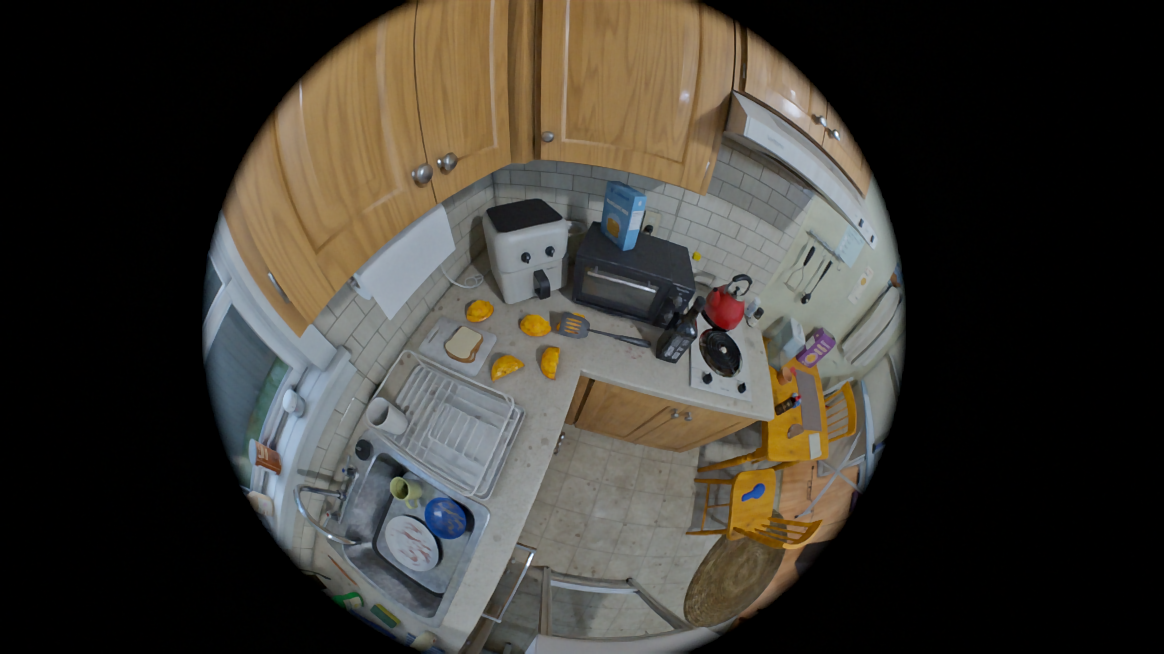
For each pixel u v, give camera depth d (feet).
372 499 1.461
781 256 2.214
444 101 0.789
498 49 0.768
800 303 2.480
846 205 0.478
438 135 0.890
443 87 0.710
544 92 1.260
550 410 2.086
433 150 0.919
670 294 2.223
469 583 0.968
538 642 0.523
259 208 0.194
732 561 2.057
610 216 2.346
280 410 0.905
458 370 2.272
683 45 0.535
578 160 1.711
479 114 1.077
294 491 0.547
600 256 2.316
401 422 1.686
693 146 1.235
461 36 0.473
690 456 4.144
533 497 1.580
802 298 2.251
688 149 1.277
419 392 2.020
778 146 0.658
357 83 0.275
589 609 1.969
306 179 0.358
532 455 1.817
